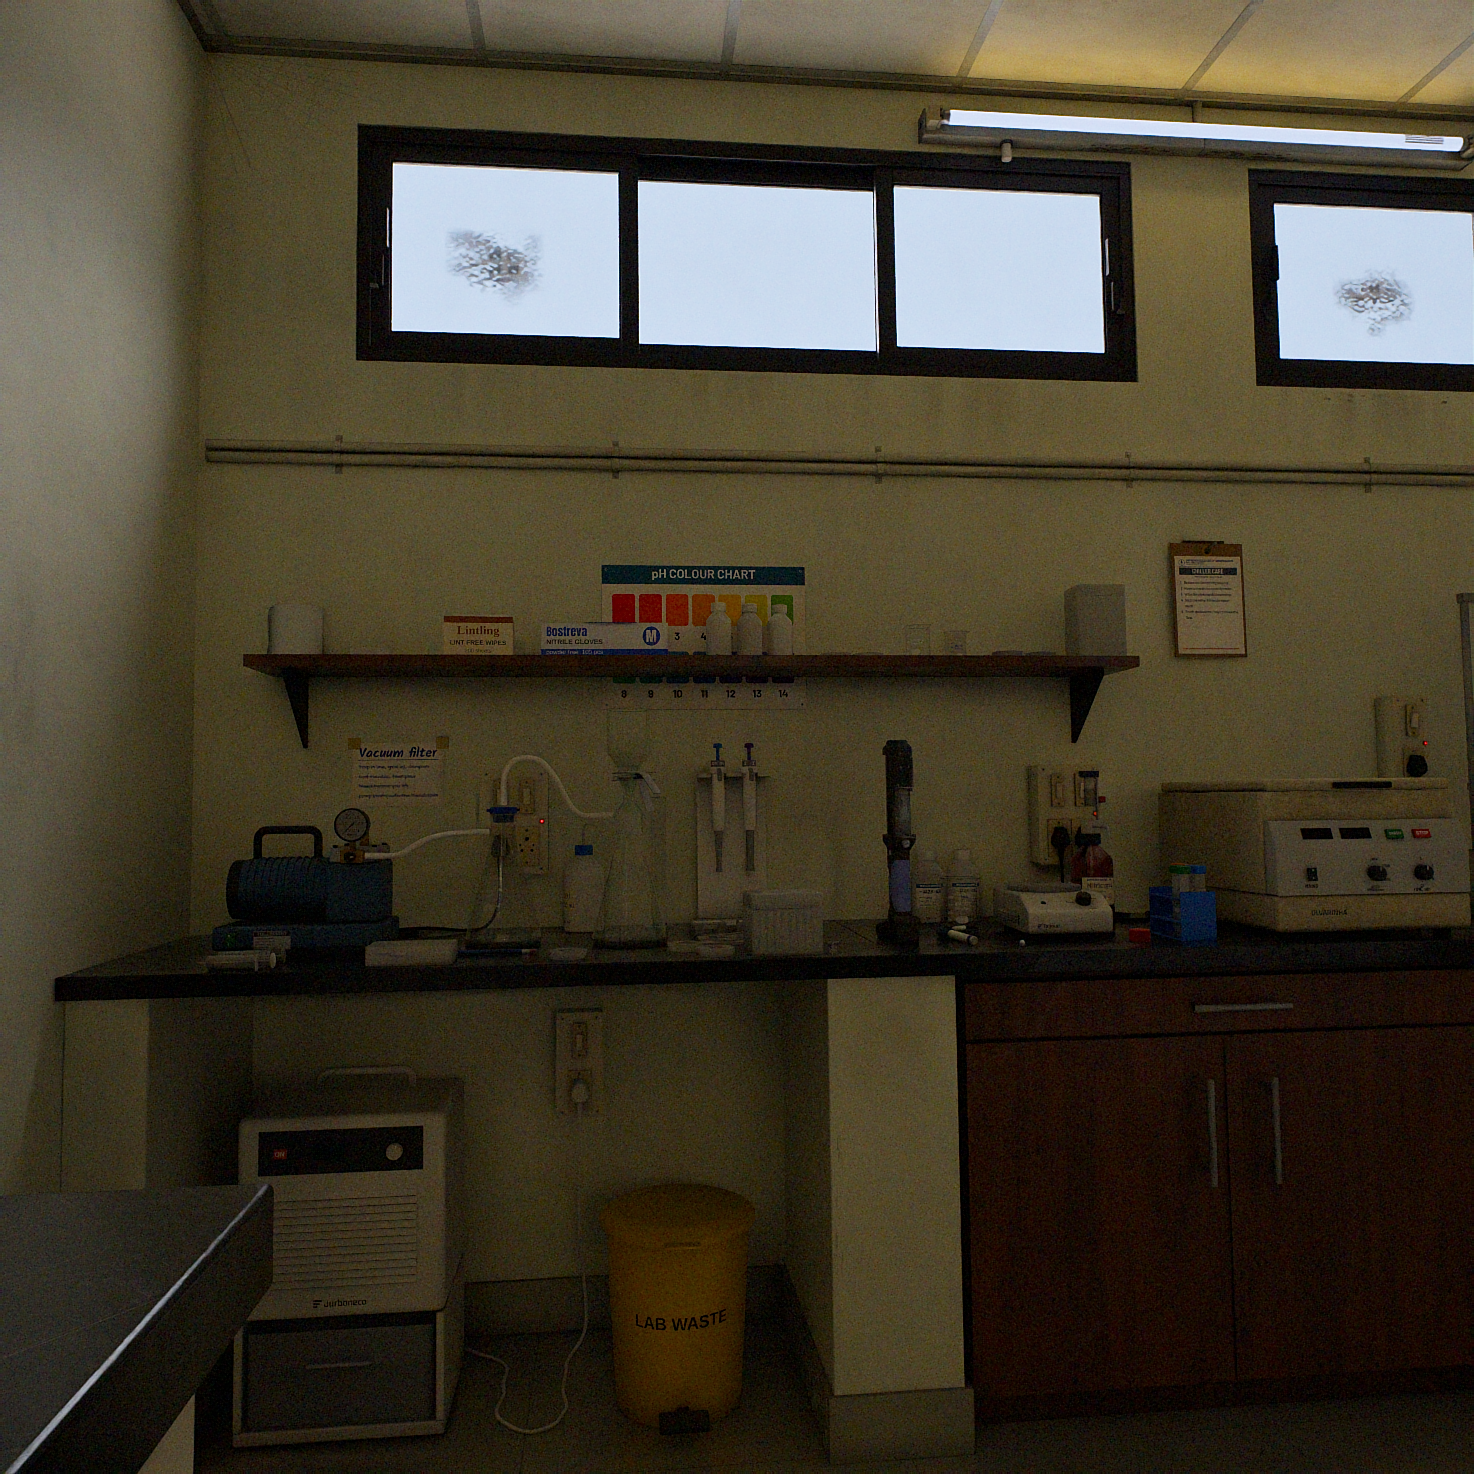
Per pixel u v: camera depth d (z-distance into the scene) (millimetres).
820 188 2463
